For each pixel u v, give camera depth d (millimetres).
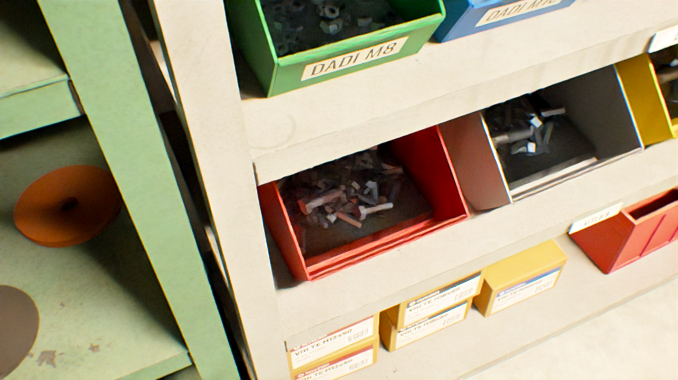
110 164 430
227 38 400
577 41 583
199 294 580
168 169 456
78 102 388
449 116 562
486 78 549
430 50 578
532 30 596
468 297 1061
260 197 795
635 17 607
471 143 785
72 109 392
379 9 579
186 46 391
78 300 686
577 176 773
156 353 641
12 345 640
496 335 1131
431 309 1026
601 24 600
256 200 522
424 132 764
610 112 832
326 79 547
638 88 844
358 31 556
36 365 635
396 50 541
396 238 788
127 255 725
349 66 535
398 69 560
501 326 1143
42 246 736
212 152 463
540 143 877
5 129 382
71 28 351
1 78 370
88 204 759
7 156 837
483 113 906
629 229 1097
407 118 538
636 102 855
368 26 560
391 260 785
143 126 419
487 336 1130
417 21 501
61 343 651
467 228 816
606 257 1188
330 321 733
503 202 762
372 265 781
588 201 843
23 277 707
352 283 764
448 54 573
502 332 1135
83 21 351
